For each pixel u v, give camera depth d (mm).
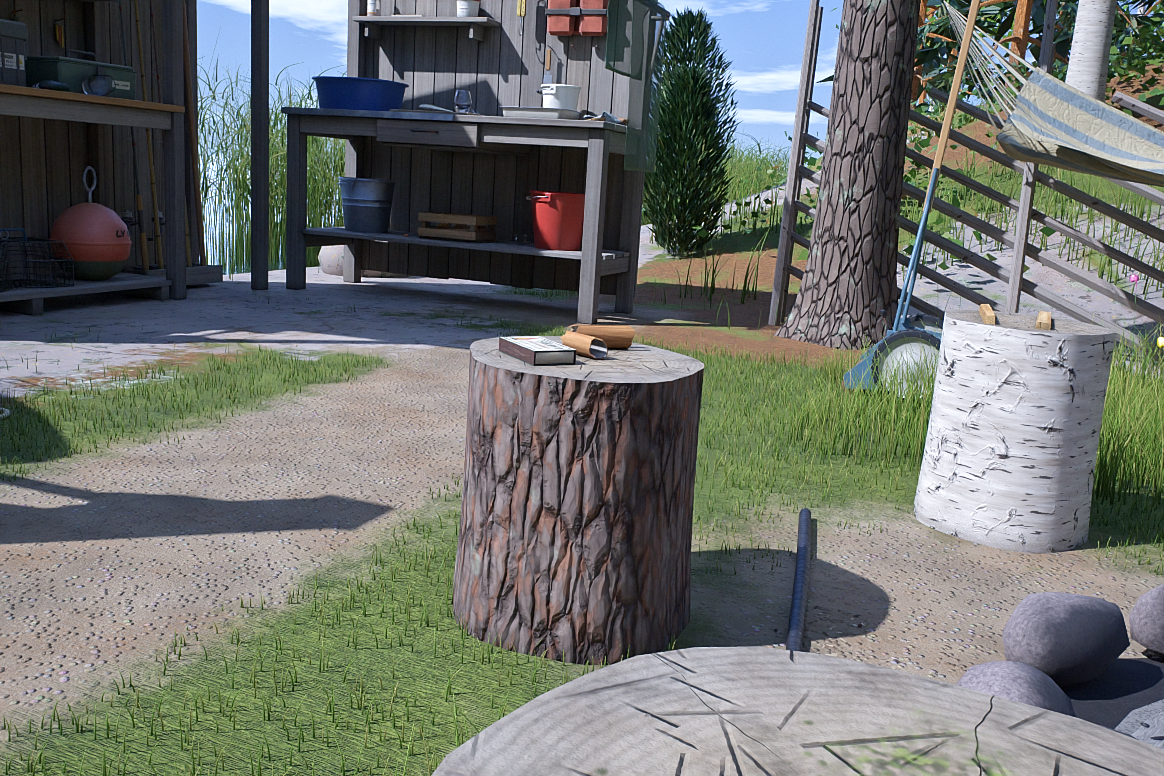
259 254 4818
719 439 2506
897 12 4044
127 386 2712
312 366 3134
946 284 4545
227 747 1088
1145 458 2444
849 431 2602
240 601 1447
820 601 1581
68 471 1974
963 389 1905
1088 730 391
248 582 1514
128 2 4497
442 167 5166
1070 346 1802
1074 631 1268
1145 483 2389
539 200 4576
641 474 1301
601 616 1319
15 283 3933
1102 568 1809
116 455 2097
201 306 4216
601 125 4228
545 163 4961
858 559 1775
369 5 5054
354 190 4907
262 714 1157
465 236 4716
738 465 2327
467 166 5115
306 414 2537
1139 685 1340
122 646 1294
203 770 1045
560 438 1289
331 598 1477
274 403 2629
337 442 2302
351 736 1125
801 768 353
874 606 1575
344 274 5400
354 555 1645
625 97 4764
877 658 1394
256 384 2717
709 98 6364
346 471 2090
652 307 5174
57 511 1755
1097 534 1998
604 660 1328
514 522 1330
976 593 1655
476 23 4879
